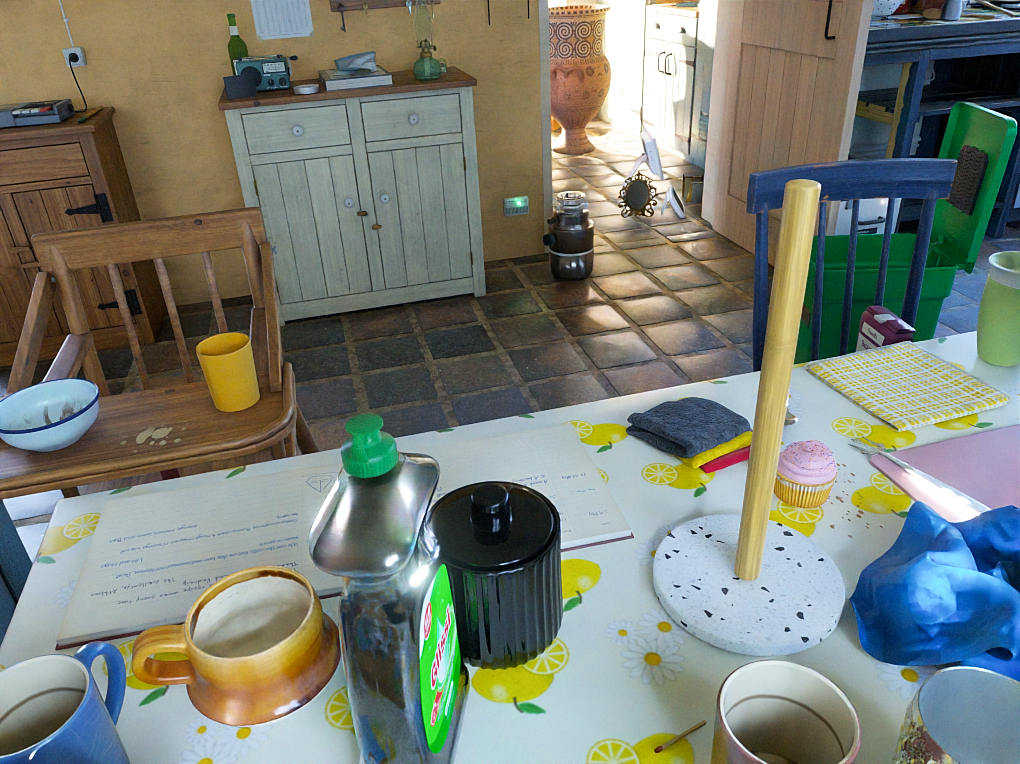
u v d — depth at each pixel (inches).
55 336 111.41
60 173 101.59
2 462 36.17
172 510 31.04
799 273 20.21
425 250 118.98
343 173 110.24
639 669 23.63
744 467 32.27
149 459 35.30
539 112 128.40
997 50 118.42
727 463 32.20
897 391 36.32
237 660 20.76
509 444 33.98
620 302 120.51
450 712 21.12
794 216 19.51
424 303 123.95
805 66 112.61
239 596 24.14
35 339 44.47
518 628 22.57
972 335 41.57
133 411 39.75
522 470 32.25
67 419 35.41
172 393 41.21
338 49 116.00
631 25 209.16
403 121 108.94
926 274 75.94
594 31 190.07
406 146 110.72
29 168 100.34
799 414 35.63
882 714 21.82
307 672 22.10
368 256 117.03
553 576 22.80
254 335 48.37
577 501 30.29
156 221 48.89
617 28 218.42
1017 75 127.45
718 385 38.27
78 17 105.54
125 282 110.38
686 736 21.56
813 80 111.41
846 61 103.40
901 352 39.36
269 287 47.57
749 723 20.10
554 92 195.74
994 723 18.81
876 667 23.21
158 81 111.81
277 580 24.17
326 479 32.43
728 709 19.22
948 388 36.32
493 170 131.10
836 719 18.45
